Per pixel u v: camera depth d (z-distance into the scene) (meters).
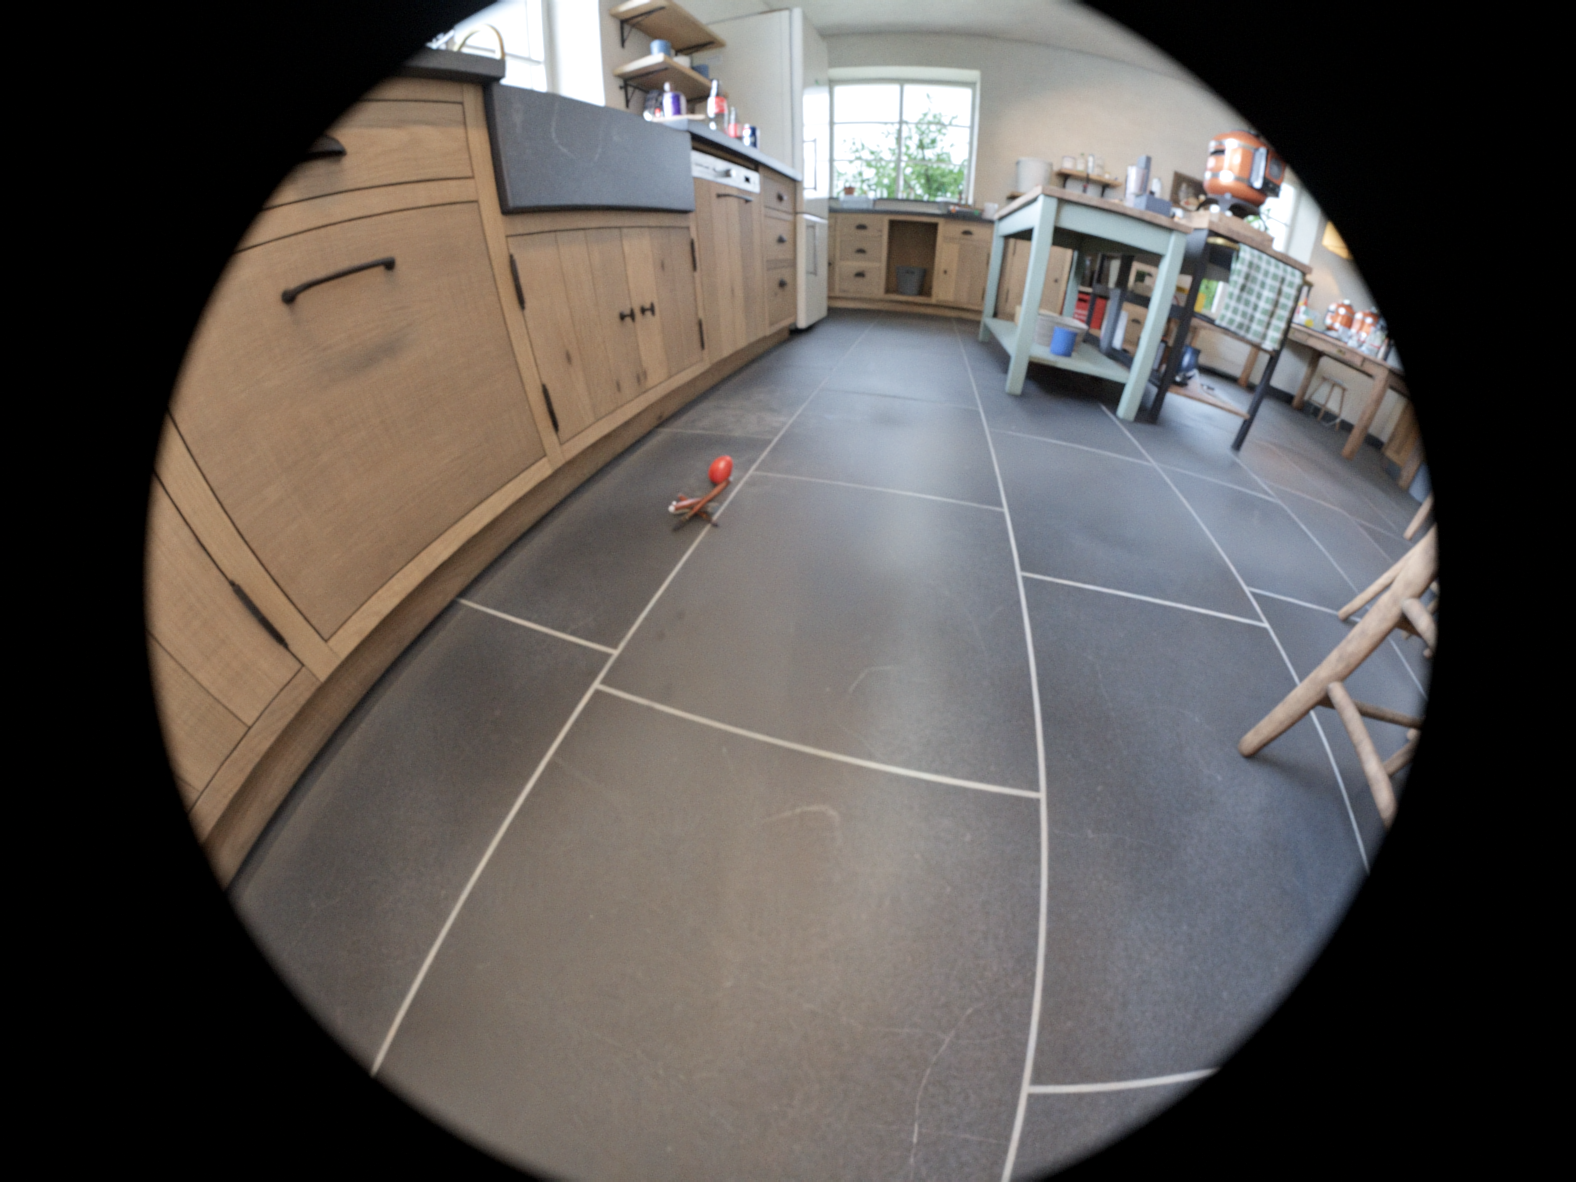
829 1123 0.201
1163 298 1.060
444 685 0.539
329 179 0.235
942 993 0.283
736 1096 0.220
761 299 1.679
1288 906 0.245
